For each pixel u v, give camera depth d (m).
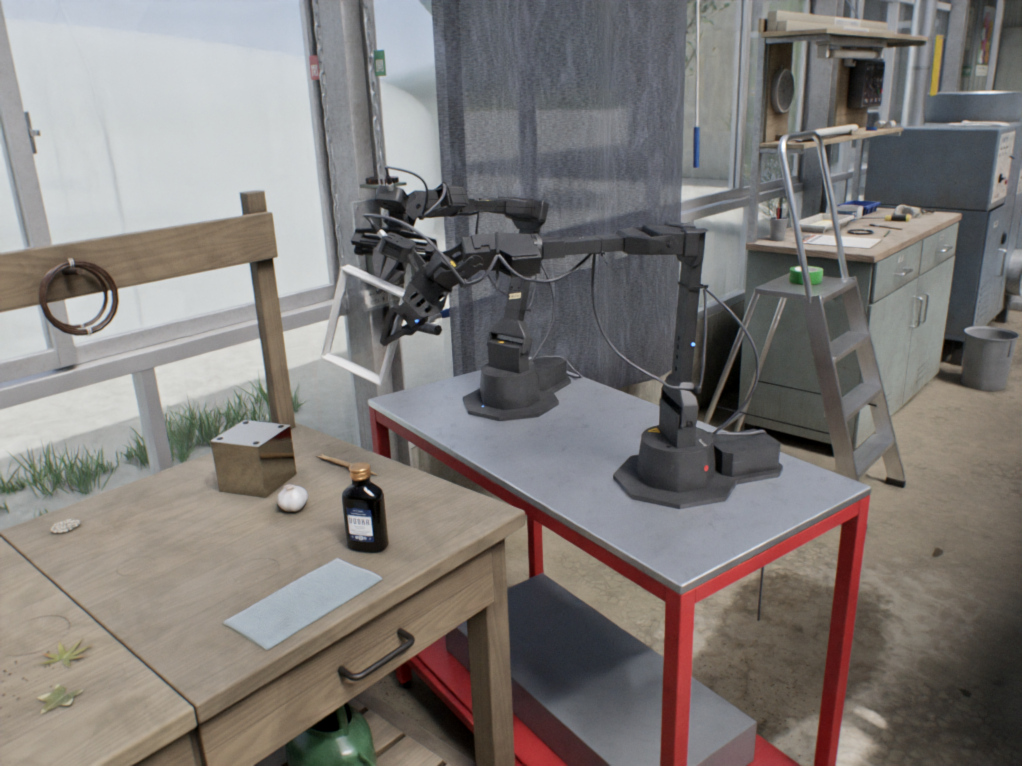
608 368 2.913
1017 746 1.884
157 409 1.860
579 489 1.439
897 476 3.101
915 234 3.390
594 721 1.670
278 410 1.720
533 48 2.314
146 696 0.979
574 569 2.655
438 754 1.668
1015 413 3.739
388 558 1.256
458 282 1.261
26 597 1.184
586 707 1.709
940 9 5.569
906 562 2.624
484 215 2.221
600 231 2.626
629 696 1.736
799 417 3.412
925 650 2.217
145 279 1.434
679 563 1.207
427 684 1.998
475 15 2.052
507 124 2.262
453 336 2.255
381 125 1.997
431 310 1.277
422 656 2.038
